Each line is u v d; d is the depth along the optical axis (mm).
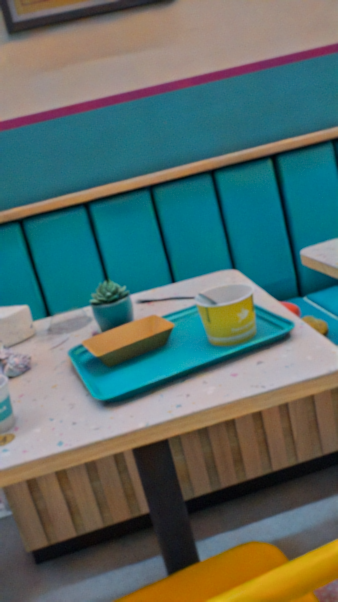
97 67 1740
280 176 1867
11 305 1776
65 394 903
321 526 1526
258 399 771
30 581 1579
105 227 1784
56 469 748
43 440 778
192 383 839
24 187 1794
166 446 1095
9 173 1774
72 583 1536
